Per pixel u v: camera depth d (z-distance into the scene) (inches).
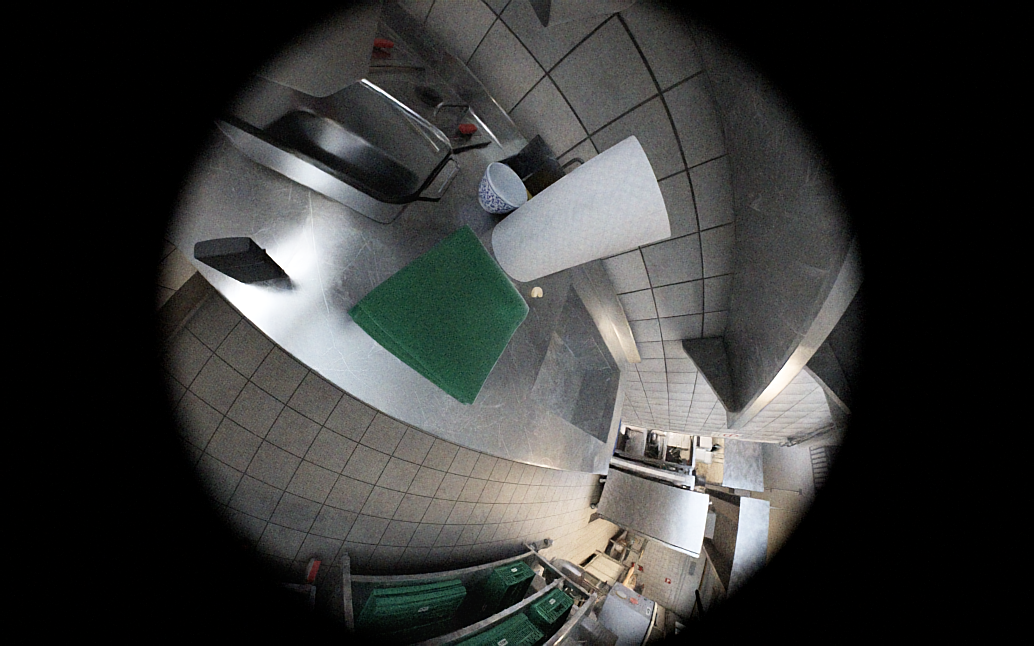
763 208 5.35
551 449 12.58
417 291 7.27
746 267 9.15
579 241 7.68
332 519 18.68
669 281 17.04
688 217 11.55
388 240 6.91
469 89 9.60
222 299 13.86
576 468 14.94
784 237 4.40
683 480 63.57
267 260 3.16
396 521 26.37
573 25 4.99
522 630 14.38
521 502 51.25
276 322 3.89
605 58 6.07
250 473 12.29
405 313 6.82
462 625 19.63
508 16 5.27
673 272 16.04
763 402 8.08
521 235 9.22
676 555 106.22
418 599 15.84
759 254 7.00
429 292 7.70
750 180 5.56
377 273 6.53
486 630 13.36
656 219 5.38
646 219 5.56
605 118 9.25
